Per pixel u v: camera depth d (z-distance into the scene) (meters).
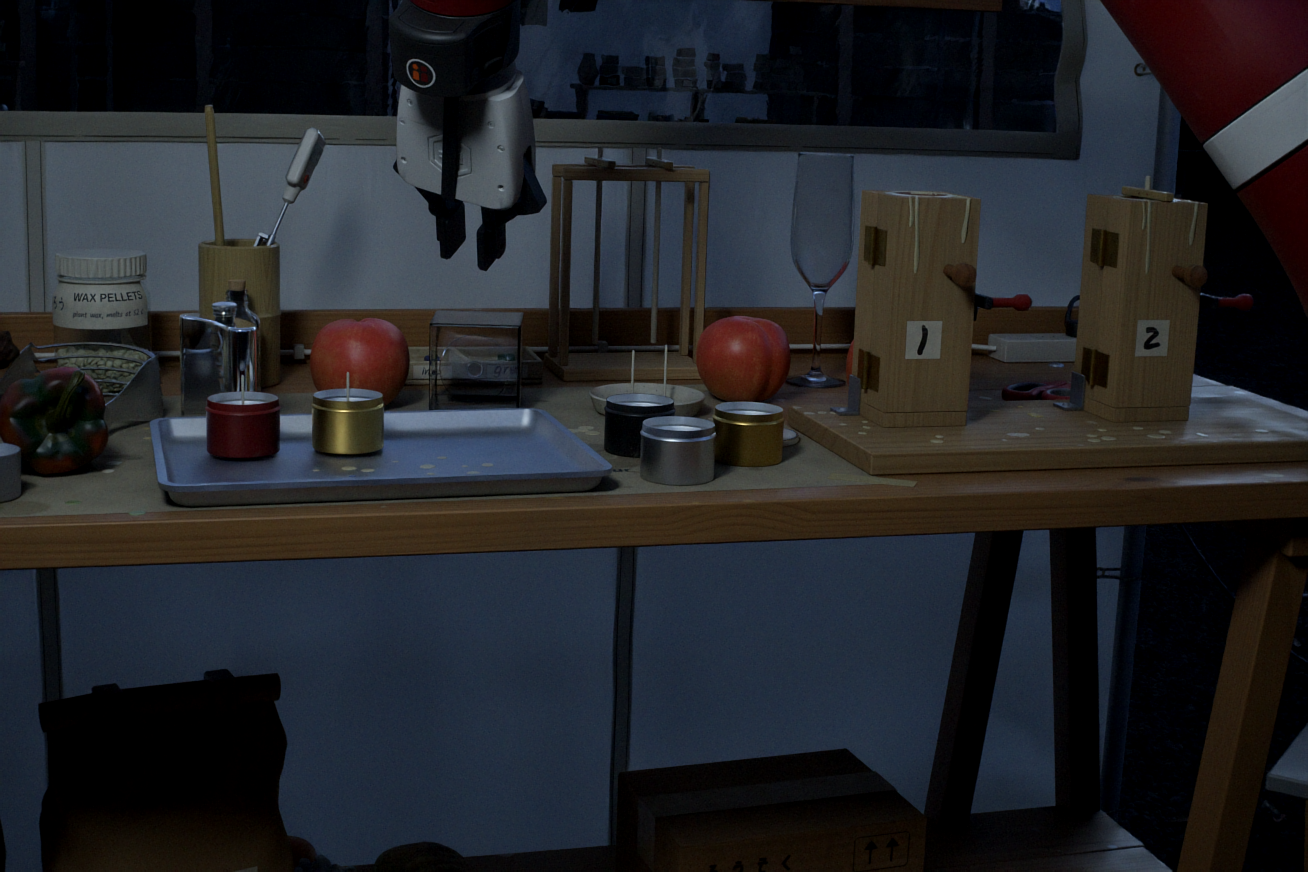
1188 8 0.916
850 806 1.691
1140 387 1.463
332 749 1.914
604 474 1.238
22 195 1.718
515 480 1.224
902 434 1.389
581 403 1.564
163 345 1.684
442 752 1.963
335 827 1.934
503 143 1.307
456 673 1.950
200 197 1.769
